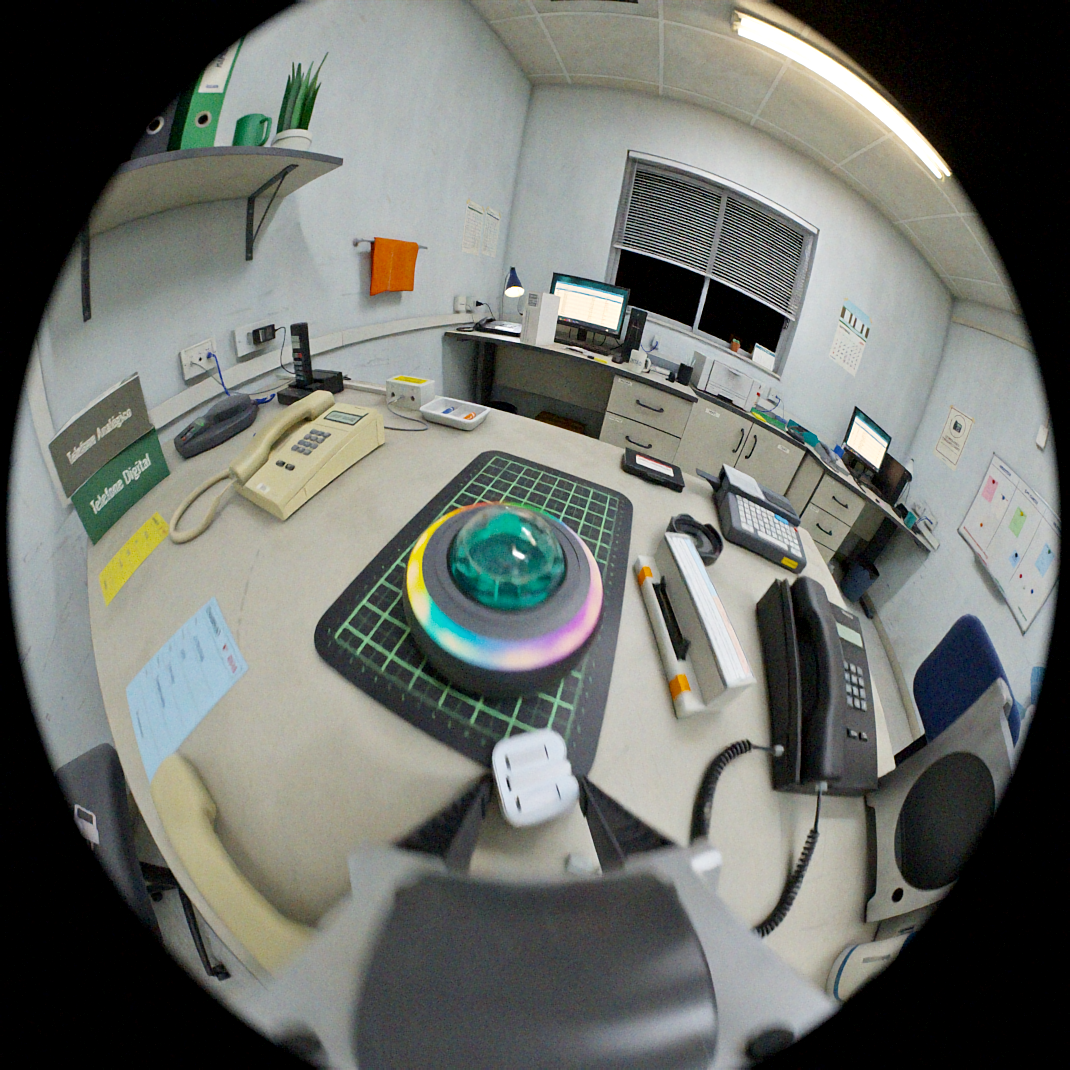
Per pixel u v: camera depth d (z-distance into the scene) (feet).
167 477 0.920
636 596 0.951
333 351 2.853
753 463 4.895
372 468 1.248
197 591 0.596
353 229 2.241
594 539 1.112
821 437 5.076
